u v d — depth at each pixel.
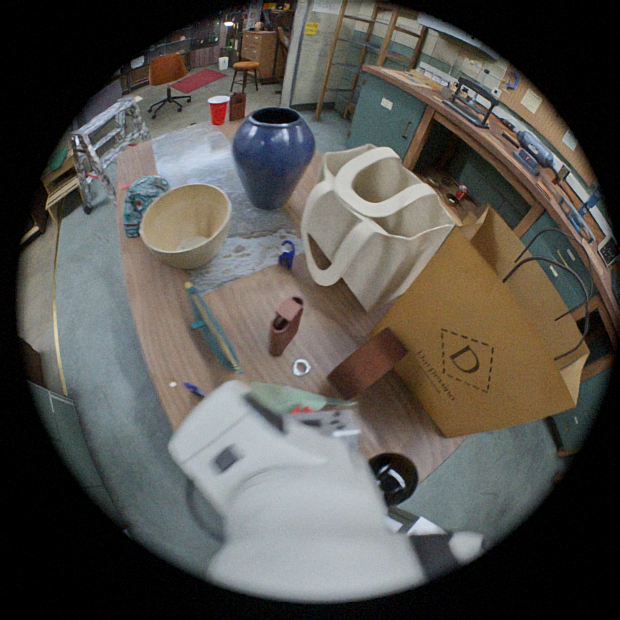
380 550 0.065
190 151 0.731
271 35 2.241
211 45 3.122
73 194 1.516
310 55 1.869
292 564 0.054
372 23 1.463
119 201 0.595
